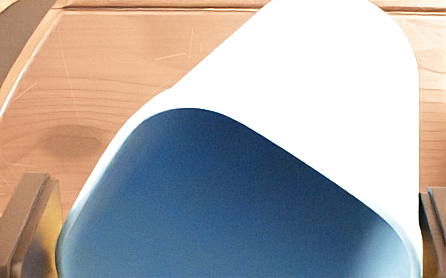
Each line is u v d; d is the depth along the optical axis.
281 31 0.219
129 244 0.224
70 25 0.473
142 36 0.485
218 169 0.258
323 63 0.210
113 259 0.218
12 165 0.471
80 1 0.474
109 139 0.486
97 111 0.482
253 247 0.245
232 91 0.180
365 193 0.174
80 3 0.474
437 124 0.545
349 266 0.231
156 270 0.225
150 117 0.194
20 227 0.184
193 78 0.193
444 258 0.179
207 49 0.497
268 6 0.253
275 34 0.217
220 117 0.266
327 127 0.188
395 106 0.215
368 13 0.250
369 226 0.237
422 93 0.540
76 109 0.479
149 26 0.486
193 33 0.494
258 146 0.274
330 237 0.248
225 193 0.254
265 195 0.261
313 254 0.245
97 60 0.479
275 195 0.263
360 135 0.193
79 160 0.482
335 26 0.231
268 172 0.269
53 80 0.474
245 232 0.248
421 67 0.538
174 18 0.490
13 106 0.469
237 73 0.191
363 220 0.244
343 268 0.233
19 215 0.188
